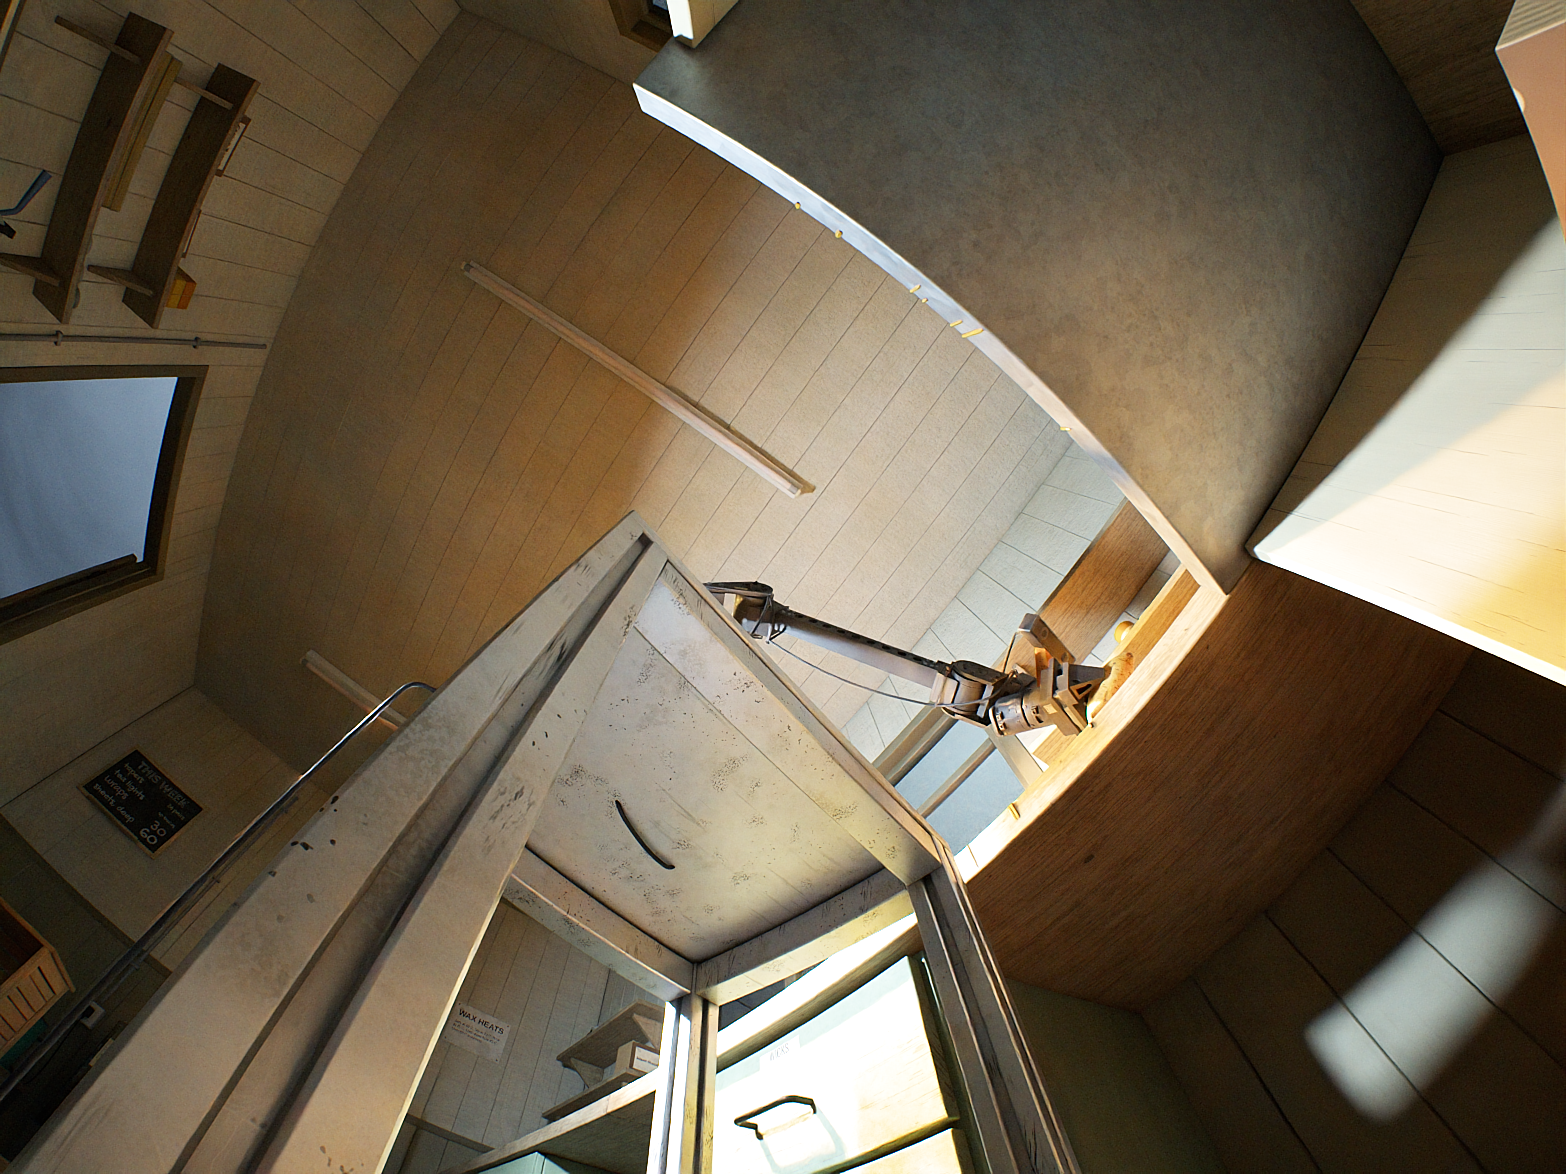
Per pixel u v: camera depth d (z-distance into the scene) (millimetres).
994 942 527
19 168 481
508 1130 1589
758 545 2006
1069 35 257
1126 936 544
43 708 1194
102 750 1569
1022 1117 200
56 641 1196
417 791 95
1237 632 406
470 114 1480
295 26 876
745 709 346
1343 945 426
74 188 605
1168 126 275
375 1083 50
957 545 2007
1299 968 462
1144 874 504
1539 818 267
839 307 1743
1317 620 405
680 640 331
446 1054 1740
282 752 2347
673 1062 390
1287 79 244
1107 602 1227
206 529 1884
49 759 1268
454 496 1937
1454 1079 212
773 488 1941
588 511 1962
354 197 1551
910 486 1938
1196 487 365
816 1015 567
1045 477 1923
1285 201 283
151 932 135
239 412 1744
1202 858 504
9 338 656
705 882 446
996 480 1929
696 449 1897
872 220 312
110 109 557
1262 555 360
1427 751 447
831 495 1949
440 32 1339
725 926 467
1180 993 598
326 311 1688
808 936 429
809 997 557
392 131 1476
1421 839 401
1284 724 444
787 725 350
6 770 1040
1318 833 514
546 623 181
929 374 1812
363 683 2197
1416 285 263
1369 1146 241
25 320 687
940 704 759
